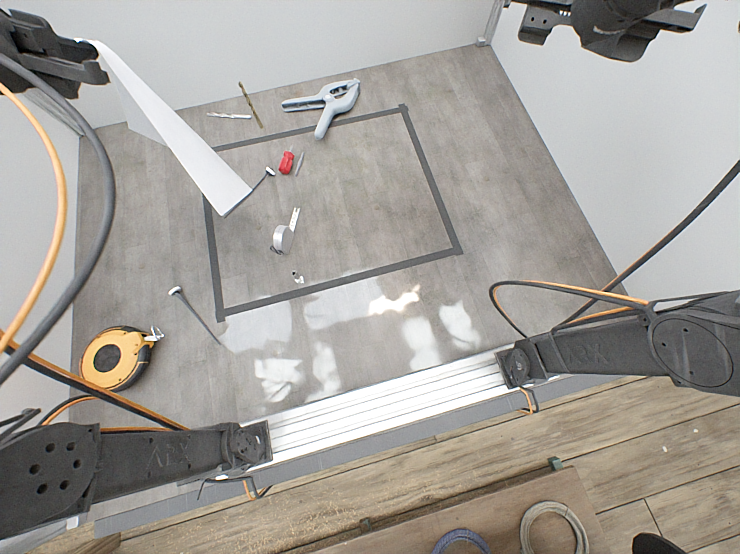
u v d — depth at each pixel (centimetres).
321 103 79.6
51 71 24.4
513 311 62.7
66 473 19.6
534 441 132.7
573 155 67.6
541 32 28.9
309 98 77.4
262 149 76.6
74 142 76.9
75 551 111.5
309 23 70.3
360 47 78.7
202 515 128.2
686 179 47.3
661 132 49.0
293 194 72.4
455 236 68.1
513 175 72.7
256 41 70.8
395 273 65.7
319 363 60.3
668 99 46.9
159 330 60.5
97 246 15.4
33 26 23.5
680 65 44.3
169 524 126.2
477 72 83.0
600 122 59.1
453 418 57.0
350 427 53.6
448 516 112.9
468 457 131.4
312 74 82.0
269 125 78.9
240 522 125.8
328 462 55.2
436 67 83.9
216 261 67.4
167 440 30.9
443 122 78.0
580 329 37.9
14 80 24.0
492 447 132.3
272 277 66.0
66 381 25.2
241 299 64.7
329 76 83.7
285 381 59.4
